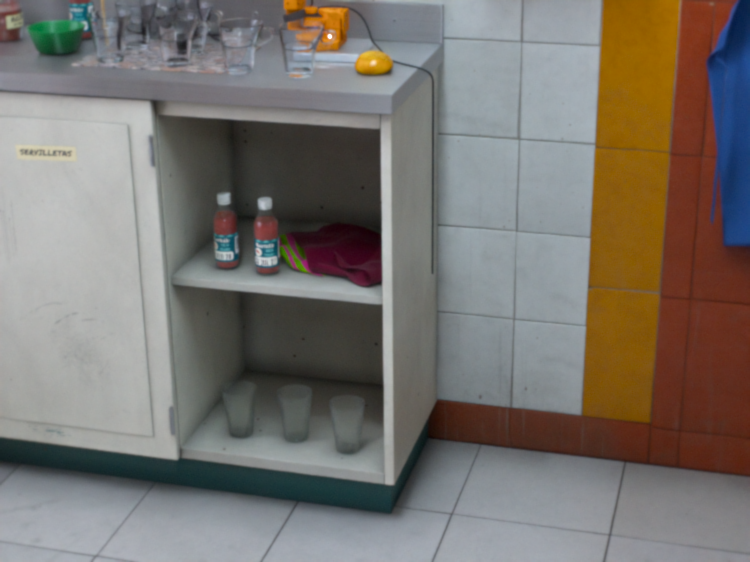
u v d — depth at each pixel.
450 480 3.056
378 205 3.043
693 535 2.844
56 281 2.849
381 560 2.775
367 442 2.960
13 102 2.724
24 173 2.774
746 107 2.737
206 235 2.977
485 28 2.842
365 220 3.065
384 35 2.887
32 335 2.915
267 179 3.091
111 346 2.873
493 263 3.030
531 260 3.004
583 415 3.108
